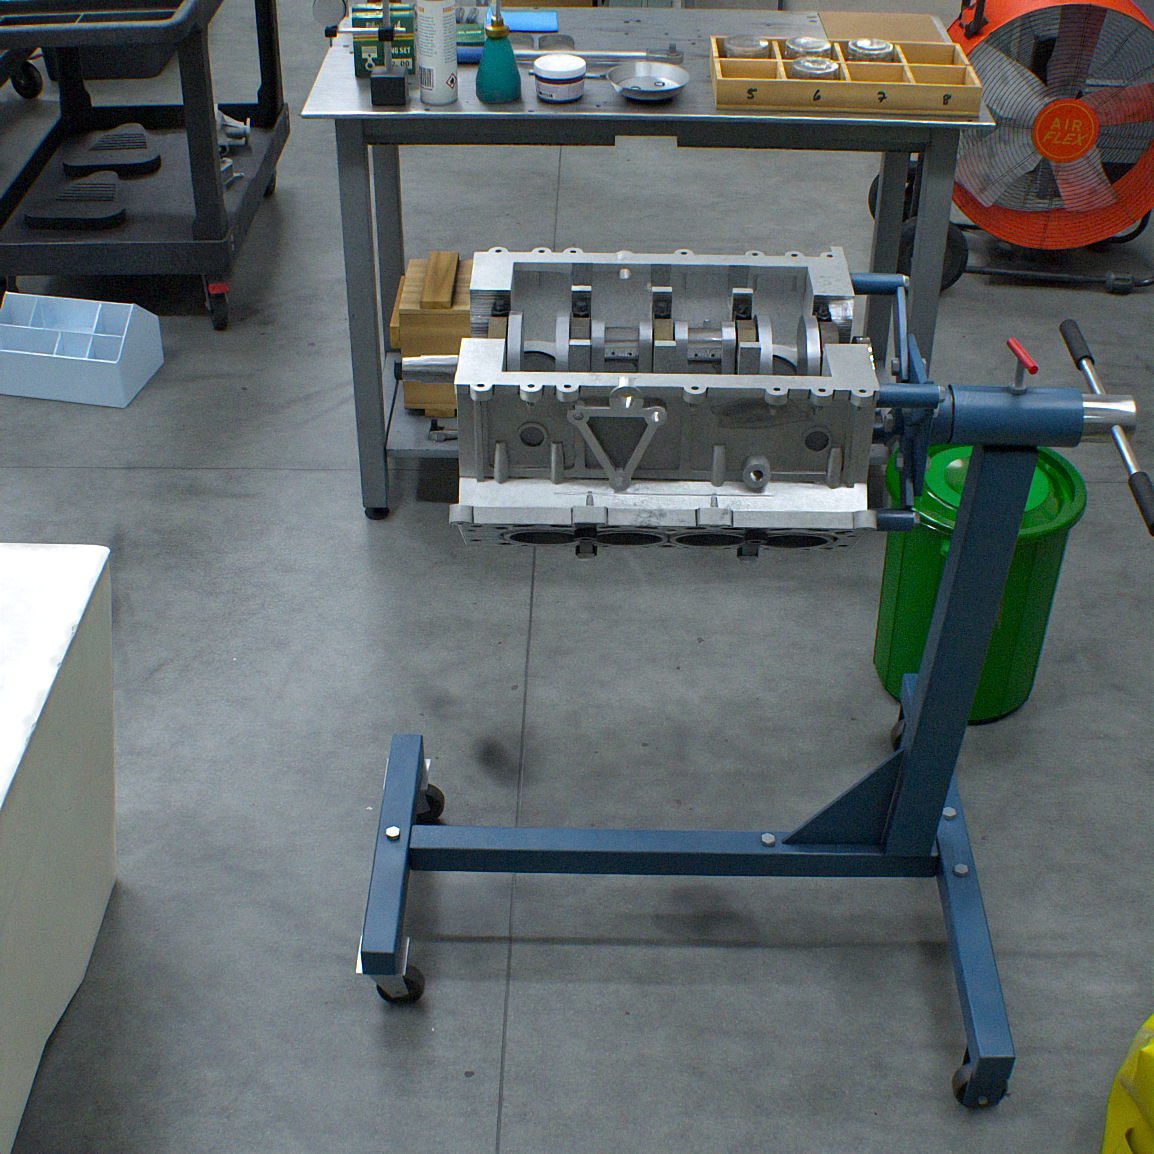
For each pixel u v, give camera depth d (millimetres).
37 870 2125
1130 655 3113
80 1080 2343
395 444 3389
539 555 3363
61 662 2126
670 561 3347
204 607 3226
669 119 2887
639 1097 2333
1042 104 4130
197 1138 2269
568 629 3175
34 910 2132
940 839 2527
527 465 1964
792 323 2181
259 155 4546
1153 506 1903
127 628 3174
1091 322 4169
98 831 2473
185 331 4113
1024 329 4133
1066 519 2721
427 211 4667
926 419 1991
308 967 2519
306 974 2508
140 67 5534
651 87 2958
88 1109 2303
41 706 2056
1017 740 2926
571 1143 2271
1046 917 2596
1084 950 2540
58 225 4172
